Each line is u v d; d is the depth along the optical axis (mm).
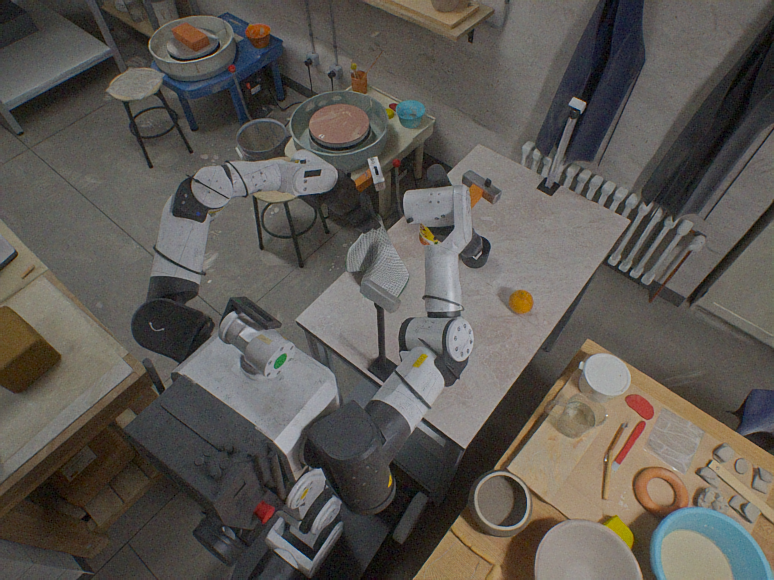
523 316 1482
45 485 1972
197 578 1931
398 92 2869
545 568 1150
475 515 1244
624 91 1979
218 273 2708
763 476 1283
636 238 2436
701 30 1686
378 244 1395
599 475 1329
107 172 3144
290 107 3449
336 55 2991
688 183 1979
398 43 2625
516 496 1302
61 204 3005
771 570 1101
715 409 2251
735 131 1715
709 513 1169
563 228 1658
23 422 1468
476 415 1324
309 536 1689
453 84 2564
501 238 1640
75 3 4278
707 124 1720
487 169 1810
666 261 2407
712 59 1721
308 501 1257
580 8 1903
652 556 1128
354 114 2579
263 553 1822
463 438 1292
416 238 1646
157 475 2054
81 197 3032
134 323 892
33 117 3455
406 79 2759
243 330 790
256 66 3106
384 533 1851
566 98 2036
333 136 2491
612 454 1338
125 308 2600
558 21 1993
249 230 2865
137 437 777
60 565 1755
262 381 852
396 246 1630
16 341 1463
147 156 3089
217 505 736
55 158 3225
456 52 2420
